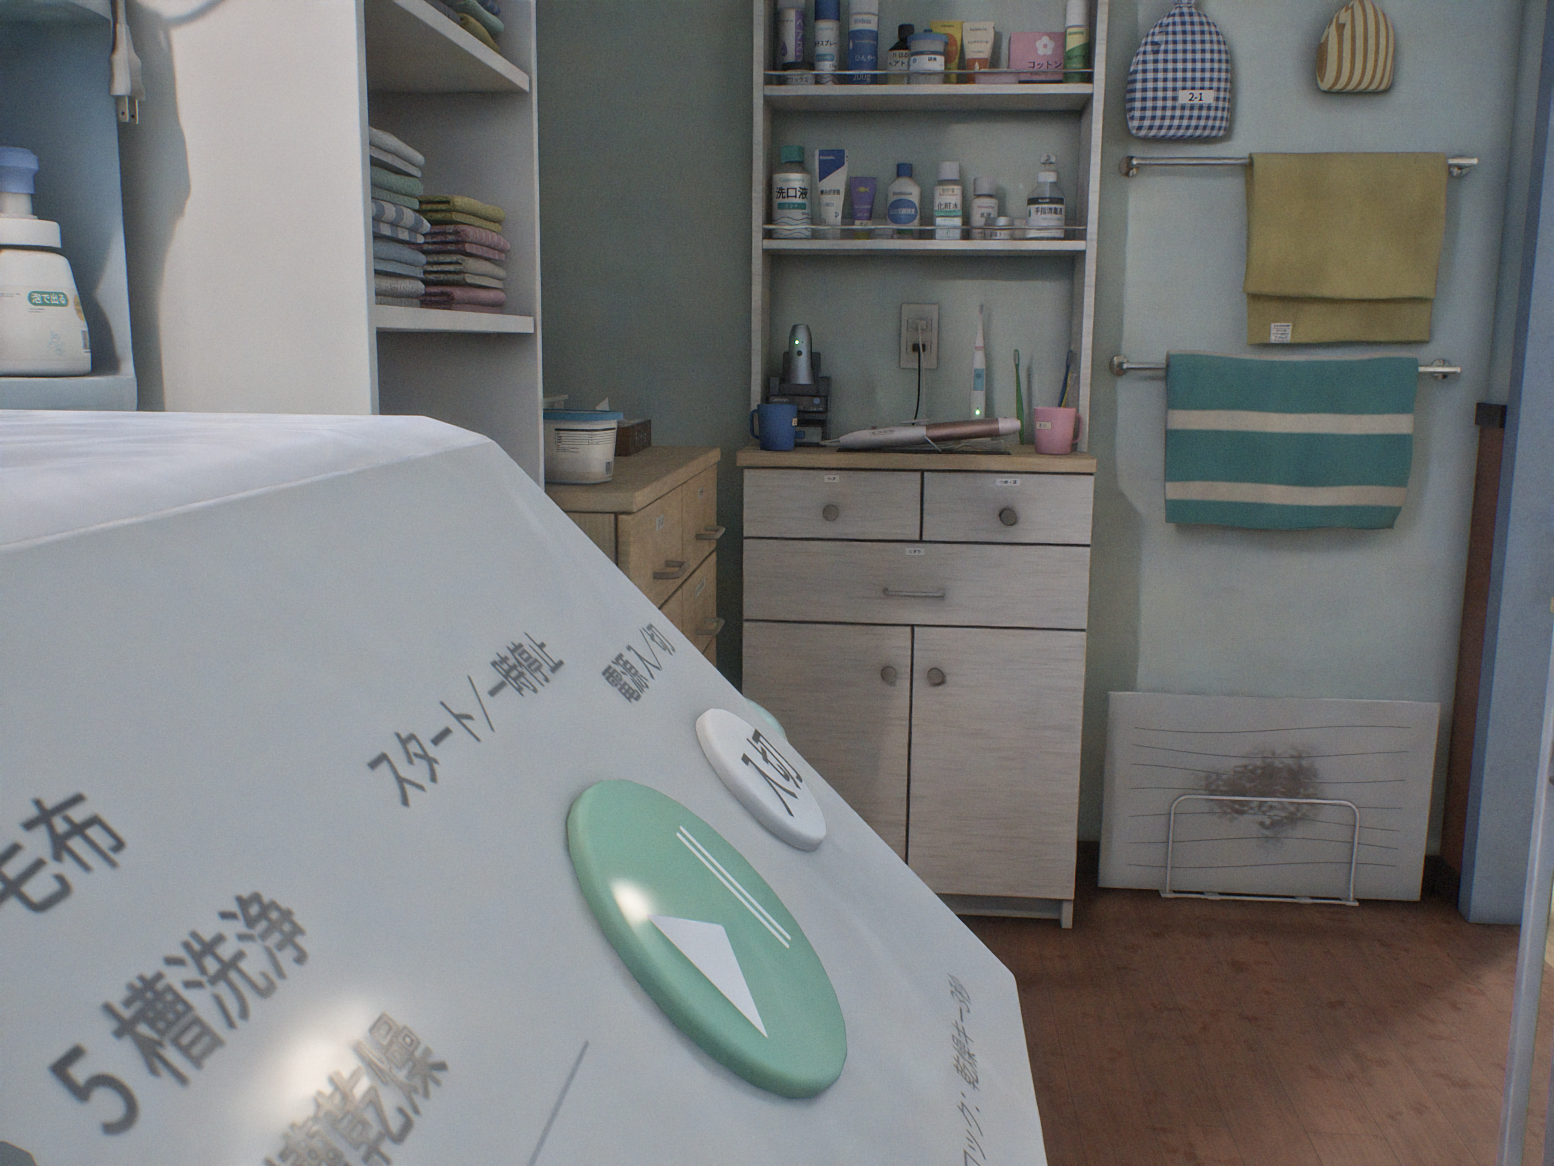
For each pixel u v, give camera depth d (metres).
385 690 0.140
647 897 0.146
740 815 0.195
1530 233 2.522
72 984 0.082
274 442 0.178
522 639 0.179
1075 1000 2.369
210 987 0.091
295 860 0.108
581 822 0.148
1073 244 2.559
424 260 1.350
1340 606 2.808
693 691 0.220
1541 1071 2.151
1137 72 2.615
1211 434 2.658
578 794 0.158
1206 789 2.785
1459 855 2.770
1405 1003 2.371
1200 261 2.721
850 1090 0.156
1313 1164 1.899
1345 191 2.587
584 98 2.775
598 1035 0.123
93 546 0.118
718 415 2.857
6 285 1.008
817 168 2.646
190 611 0.122
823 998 0.163
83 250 1.107
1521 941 1.611
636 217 2.805
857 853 0.225
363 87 1.120
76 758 0.097
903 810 2.628
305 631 0.136
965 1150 0.169
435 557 0.177
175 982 0.089
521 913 0.129
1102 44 2.495
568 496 1.730
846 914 0.199
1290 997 2.388
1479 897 2.697
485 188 1.647
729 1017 0.140
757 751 0.213
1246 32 2.644
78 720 0.100
